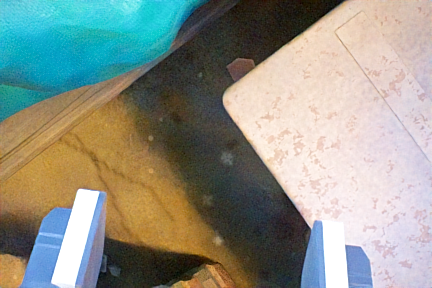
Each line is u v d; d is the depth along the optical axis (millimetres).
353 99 777
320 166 782
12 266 1225
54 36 810
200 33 1182
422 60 767
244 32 1172
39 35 792
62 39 821
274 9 1165
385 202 771
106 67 917
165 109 1189
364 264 226
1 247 1229
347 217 777
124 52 885
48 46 821
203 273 1074
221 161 1174
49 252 216
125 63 946
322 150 782
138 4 766
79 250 212
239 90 796
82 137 1210
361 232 774
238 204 1169
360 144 776
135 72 1022
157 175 1190
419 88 765
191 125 1183
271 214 1161
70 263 208
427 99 764
